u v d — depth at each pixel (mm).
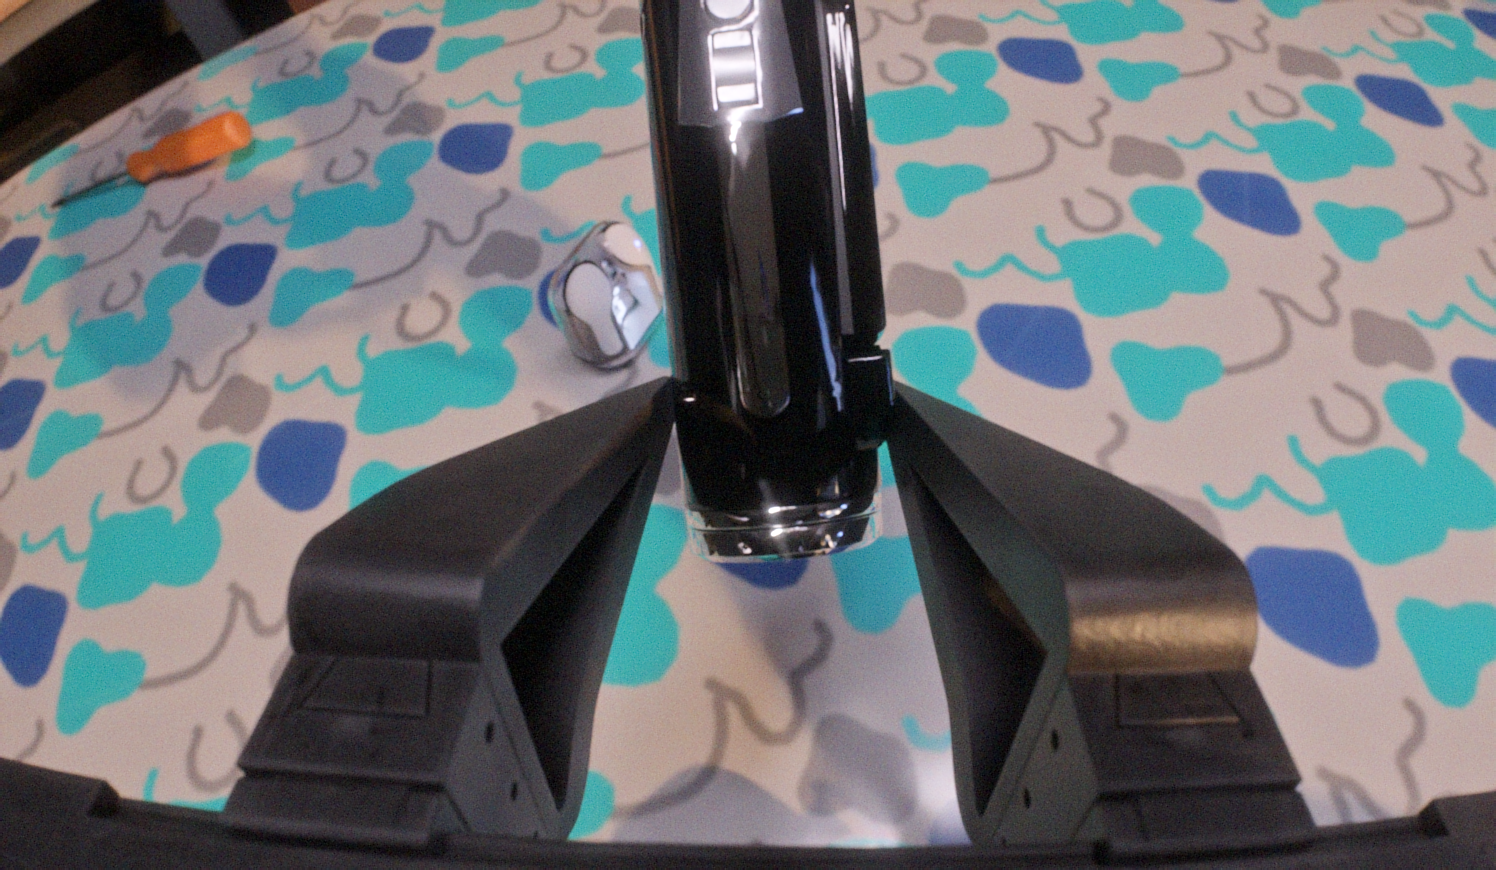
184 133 413
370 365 343
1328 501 275
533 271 364
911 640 263
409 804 62
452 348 344
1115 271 338
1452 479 275
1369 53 408
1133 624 72
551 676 105
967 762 105
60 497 321
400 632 71
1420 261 329
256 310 368
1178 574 74
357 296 366
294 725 66
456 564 73
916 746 245
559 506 90
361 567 72
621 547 119
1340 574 261
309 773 63
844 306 129
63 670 277
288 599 71
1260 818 63
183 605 289
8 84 1696
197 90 483
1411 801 222
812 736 249
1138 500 89
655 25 129
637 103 423
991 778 103
